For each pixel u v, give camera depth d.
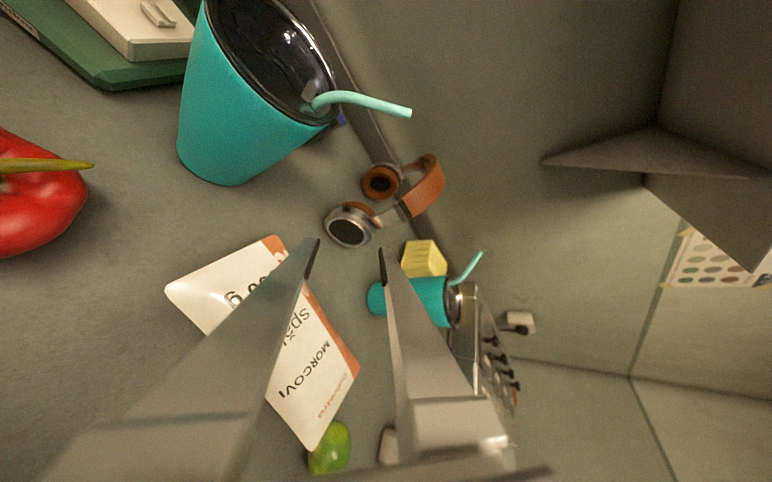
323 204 0.346
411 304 0.092
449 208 0.541
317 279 0.309
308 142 0.311
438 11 0.301
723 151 0.220
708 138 0.233
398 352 0.072
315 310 0.244
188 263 0.194
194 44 0.112
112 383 0.148
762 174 0.187
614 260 0.486
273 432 0.226
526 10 0.273
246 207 0.245
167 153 0.195
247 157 0.167
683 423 0.688
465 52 0.322
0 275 0.124
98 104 0.166
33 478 0.121
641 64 0.273
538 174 0.410
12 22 0.142
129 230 0.168
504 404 0.498
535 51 0.296
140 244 0.171
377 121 0.444
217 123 0.137
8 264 0.126
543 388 0.922
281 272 0.089
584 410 0.816
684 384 0.734
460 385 0.066
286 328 0.074
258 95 0.114
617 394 0.804
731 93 0.202
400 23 0.323
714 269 0.423
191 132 0.156
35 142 0.141
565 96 0.318
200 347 0.056
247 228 0.242
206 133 0.149
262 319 0.068
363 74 0.390
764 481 0.564
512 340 0.938
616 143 0.317
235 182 0.224
